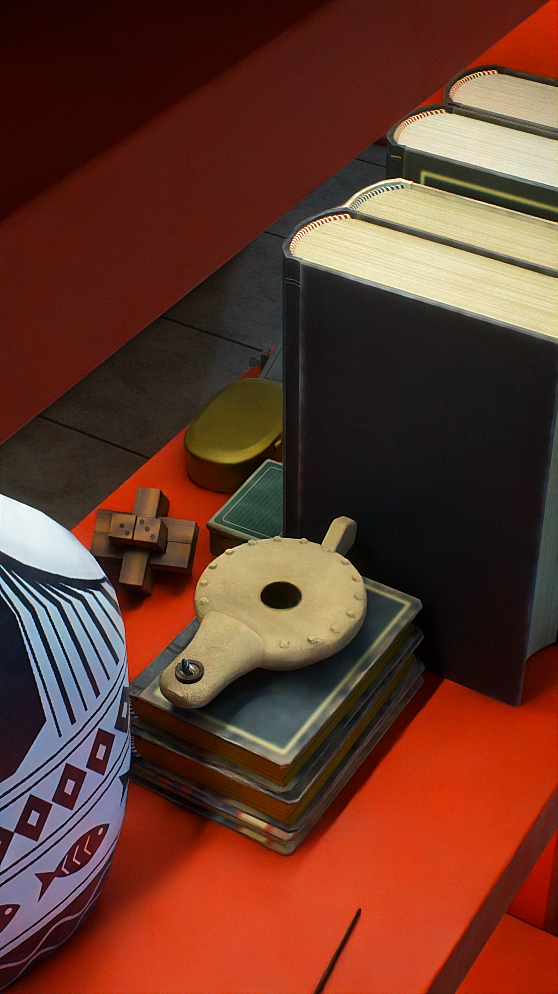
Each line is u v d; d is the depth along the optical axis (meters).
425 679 0.812
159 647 0.830
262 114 0.324
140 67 0.311
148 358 2.771
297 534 0.812
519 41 0.850
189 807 0.746
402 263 0.721
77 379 0.298
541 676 0.813
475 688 0.804
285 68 0.326
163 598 0.858
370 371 0.729
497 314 0.689
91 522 0.906
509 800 0.752
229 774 0.721
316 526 0.801
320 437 0.767
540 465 0.706
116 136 0.289
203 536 0.897
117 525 0.832
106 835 0.668
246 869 0.722
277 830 0.723
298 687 0.734
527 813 0.746
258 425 0.930
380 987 0.675
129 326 0.308
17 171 0.279
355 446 0.758
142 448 2.577
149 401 2.675
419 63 0.378
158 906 0.707
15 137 0.289
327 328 0.728
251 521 0.872
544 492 0.714
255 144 0.326
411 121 0.817
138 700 0.731
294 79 0.331
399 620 0.767
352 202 0.780
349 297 0.712
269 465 0.909
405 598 0.779
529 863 0.760
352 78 0.352
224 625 0.715
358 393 0.740
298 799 0.710
